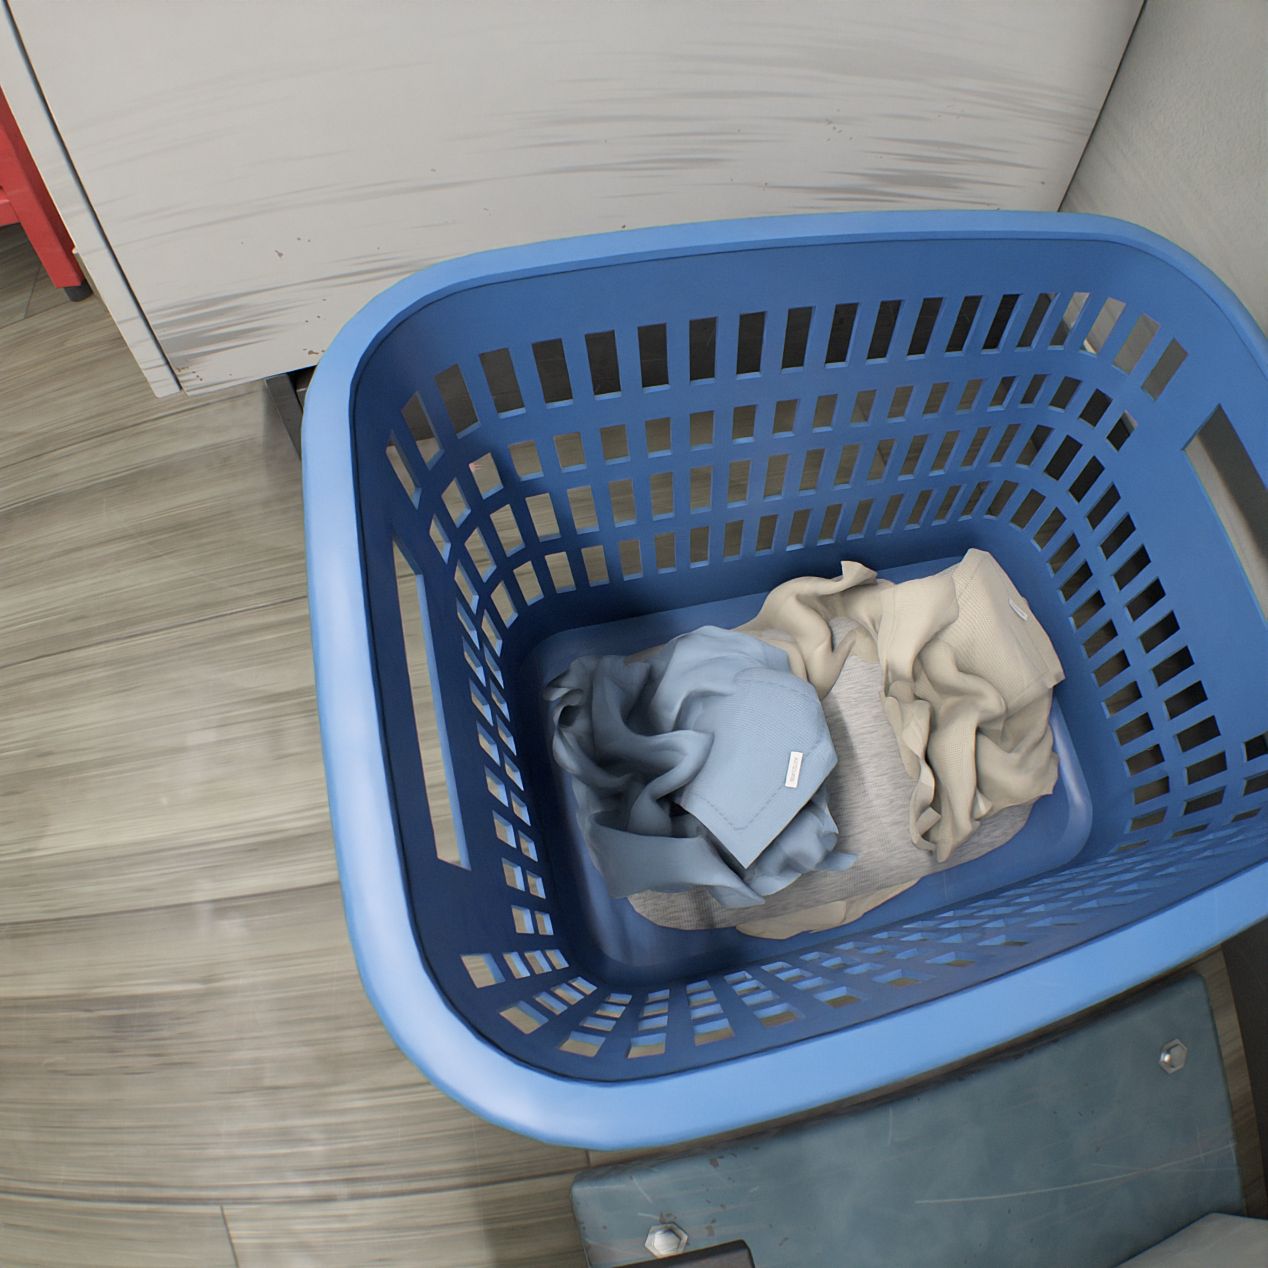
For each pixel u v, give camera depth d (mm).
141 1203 392
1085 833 492
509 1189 416
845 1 348
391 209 419
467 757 349
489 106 376
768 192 464
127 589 552
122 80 296
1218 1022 449
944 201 488
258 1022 446
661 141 418
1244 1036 439
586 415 394
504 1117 208
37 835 480
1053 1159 382
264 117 344
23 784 493
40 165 318
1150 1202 366
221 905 472
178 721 516
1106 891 314
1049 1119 392
